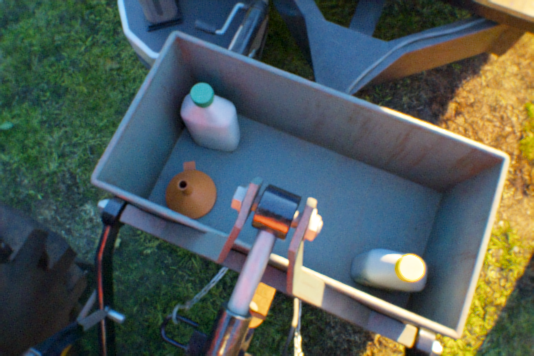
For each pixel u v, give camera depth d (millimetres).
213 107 738
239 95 837
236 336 423
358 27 1172
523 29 1063
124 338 1352
